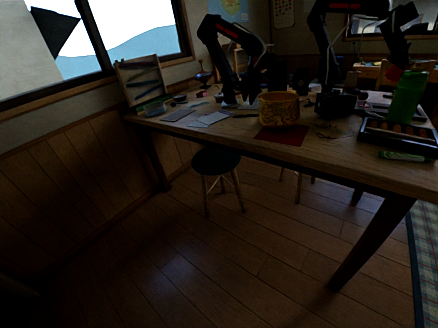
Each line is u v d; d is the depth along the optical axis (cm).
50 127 85.1
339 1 58.2
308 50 220.4
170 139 154.9
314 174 53.8
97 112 102.5
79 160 101.3
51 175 90.6
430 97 143.9
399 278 70.6
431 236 81.4
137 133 128.8
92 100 98.6
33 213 86.8
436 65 130.1
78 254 111.2
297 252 93.5
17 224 81.5
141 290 87.9
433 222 87.3
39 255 92.8
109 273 97.8
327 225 103.3
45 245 94.7
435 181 30.4
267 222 114.2
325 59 73.7
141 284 90.7
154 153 135.3
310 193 127.7
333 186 128.9
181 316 75.7
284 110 52.9
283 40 233.1
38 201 87.8
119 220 133.7
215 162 101.5
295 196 121.0
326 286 76.0
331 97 56.7
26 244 86.4
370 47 175.0
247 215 121.8
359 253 55.4
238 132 63.2
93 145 106.0
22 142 76.7
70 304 83.6
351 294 70.7
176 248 108.1
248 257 96.5
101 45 95.3
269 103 53.9
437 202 29.1
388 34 54.0
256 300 77.3
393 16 49.0
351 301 68.5
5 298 81.4
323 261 86.2
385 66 131.2
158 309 79.2
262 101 56.2
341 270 66.2
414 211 96.1
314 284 78.0
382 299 65.9
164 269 97.1
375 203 108.3
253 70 68.7
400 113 46.6
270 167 161.6
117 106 111.2
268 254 95.9
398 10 47.9
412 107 44.1
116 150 119.3
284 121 54.7
